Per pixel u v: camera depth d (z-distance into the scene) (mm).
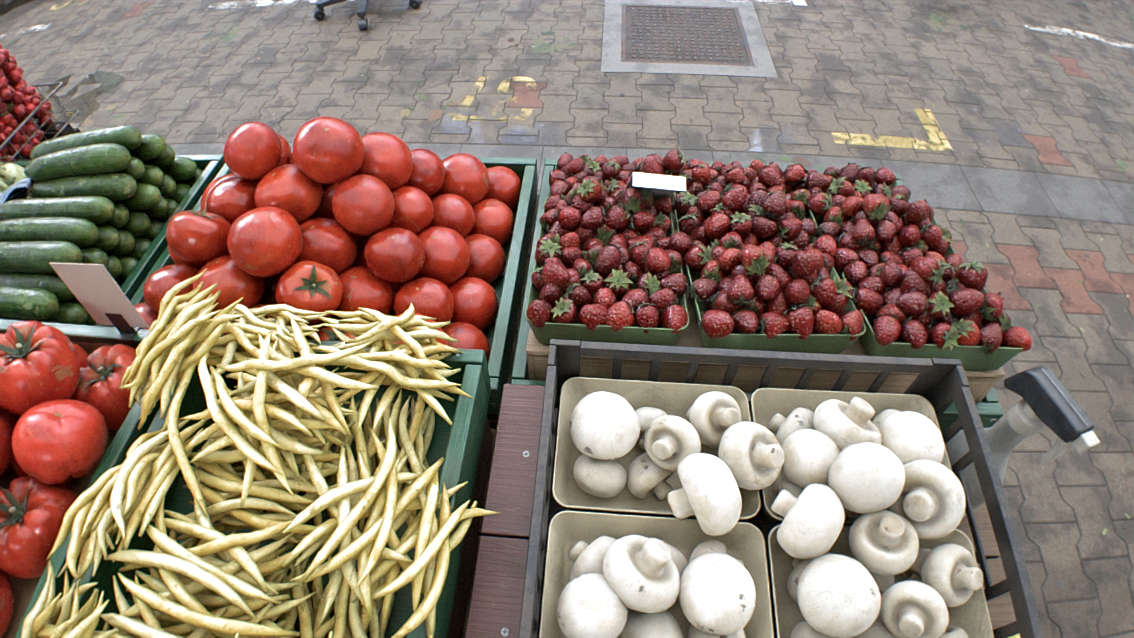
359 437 576
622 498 562
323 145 692
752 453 493
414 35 2943
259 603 403
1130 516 1322
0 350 515
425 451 587
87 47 3162
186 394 594
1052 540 1311
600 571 471
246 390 474
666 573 449
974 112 2420
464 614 616
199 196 986
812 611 424
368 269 753
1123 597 1198
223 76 2795
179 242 669
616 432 509
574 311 640
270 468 434
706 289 658
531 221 975
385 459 456
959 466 516
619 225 759
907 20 2955
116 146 826
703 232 753
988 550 636
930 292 636
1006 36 2873
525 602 423
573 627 423
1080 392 1560
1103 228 1968
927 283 629
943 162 2206
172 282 688
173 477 457
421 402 600
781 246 675
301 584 481
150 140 898
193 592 396
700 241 758
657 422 521
